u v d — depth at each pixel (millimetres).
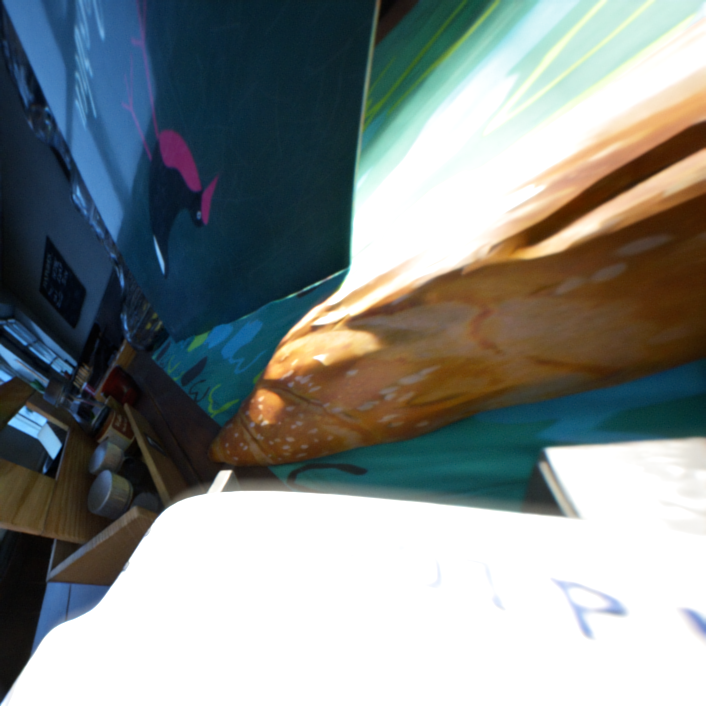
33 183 2621
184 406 218
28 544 793
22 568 739
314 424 85
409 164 146
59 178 2600
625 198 59
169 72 137
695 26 72
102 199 214
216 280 187
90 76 166
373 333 74
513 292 62
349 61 107
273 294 169
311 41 109
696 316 59
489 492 75
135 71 147
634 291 58
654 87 65
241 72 121
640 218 57
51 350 3257
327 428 84
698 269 57
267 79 118
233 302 192
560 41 125
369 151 173
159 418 257
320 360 82
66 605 271
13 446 1154
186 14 125
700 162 57
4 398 168
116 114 165
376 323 74
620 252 58
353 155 116
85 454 198
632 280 58
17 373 2013
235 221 152
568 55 121
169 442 214
